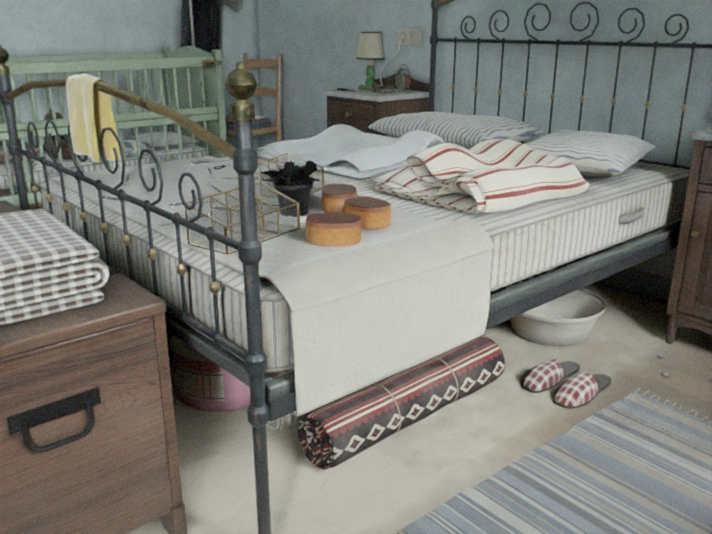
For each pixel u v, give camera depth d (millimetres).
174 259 1544
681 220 2506
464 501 1597
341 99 3432
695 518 1544
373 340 1460
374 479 1680
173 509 1449
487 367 2025
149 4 3962
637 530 1507
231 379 1947
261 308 1309
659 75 2564
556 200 1988
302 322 1317
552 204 1944
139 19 3946
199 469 1716
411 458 1762
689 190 2220
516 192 1866
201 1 4003
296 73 4241
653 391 2088
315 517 1550
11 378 1161
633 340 2425
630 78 2650
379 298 1450
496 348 2075
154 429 1375
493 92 3151
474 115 2928
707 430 1878
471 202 1870
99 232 1874
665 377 2172
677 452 1780
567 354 2321
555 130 2949
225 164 2482
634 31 2600
